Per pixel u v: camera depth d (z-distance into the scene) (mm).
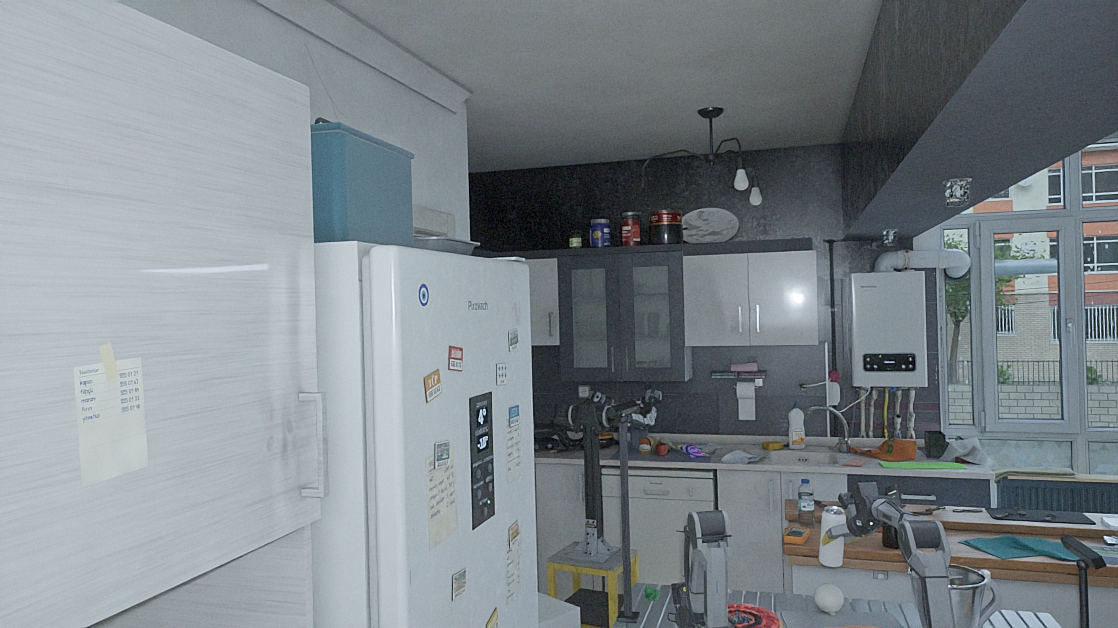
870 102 2776
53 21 835
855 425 4726
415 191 2886
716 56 2843
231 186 1089
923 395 4618
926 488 3817
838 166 4484
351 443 1298
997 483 4417
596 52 2761
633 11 2386
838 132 4195
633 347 4497
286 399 1193
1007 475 4342
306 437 1239
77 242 854
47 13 829
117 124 909
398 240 1579
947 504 3792
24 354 794
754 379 4619
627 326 4506
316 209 1384
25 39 804
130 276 920
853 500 2208
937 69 1512
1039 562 2653
